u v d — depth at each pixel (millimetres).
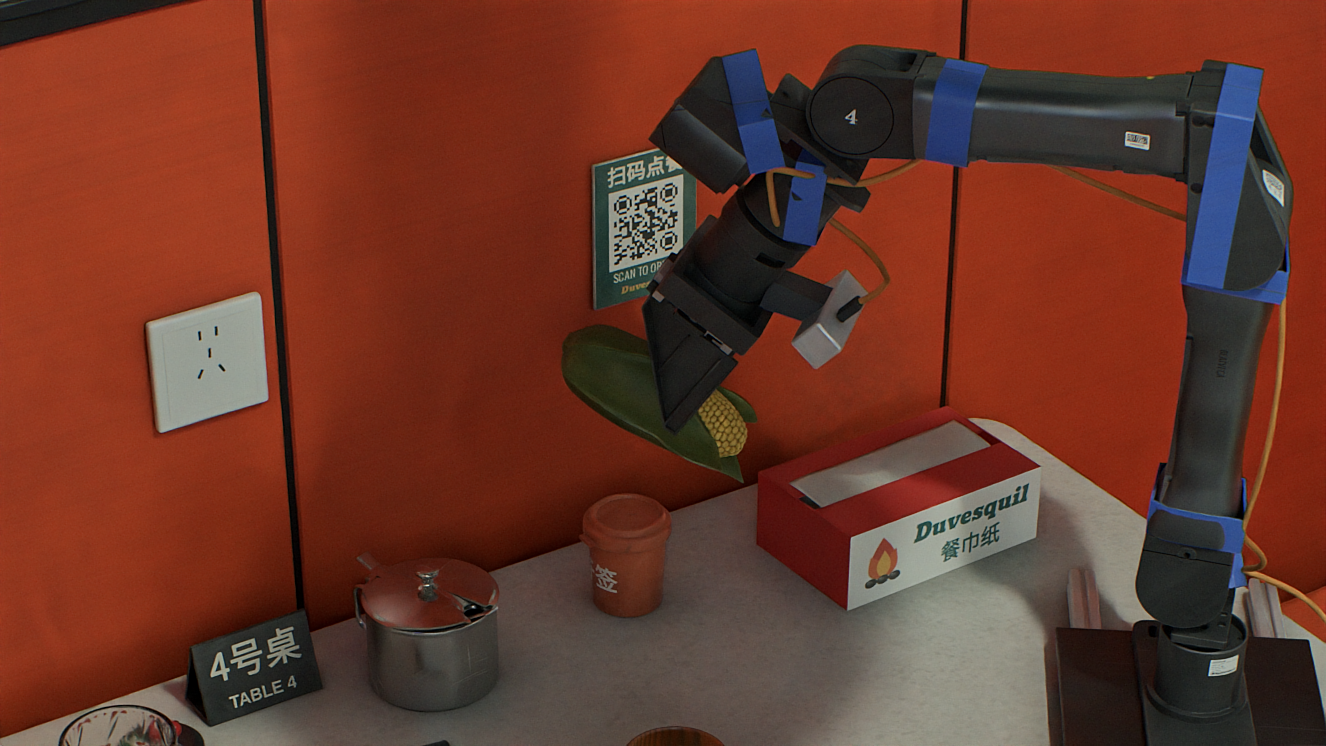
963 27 2175
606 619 2103
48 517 1956
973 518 2139
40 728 1999
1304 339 2588
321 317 1994
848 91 1746
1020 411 2429
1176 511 1843
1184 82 1705
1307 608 2652
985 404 2402
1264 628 2051
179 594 2052
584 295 2111
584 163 2047
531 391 2131
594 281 2103
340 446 2062
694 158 1795
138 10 1785
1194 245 1715
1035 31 2213
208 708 1994
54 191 1826
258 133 1887
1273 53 2372
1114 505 2231
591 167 2052
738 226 1818
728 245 1829
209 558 2050
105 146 1829
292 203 1932
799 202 1794
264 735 1989
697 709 2009
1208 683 1912
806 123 1784
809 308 1850
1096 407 2479
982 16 2176
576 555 2176
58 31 1769
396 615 1979
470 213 2016
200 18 1817
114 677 2058
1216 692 1918
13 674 2008
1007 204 2295
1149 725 1926
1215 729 1922
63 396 1912
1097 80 1724
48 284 1860
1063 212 2334
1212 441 1809
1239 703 1936
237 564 2066
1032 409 2436
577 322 2120
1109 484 2541
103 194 1847
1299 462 2677
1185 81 1707
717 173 1795
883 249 2248
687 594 2130
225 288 1938
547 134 2016
